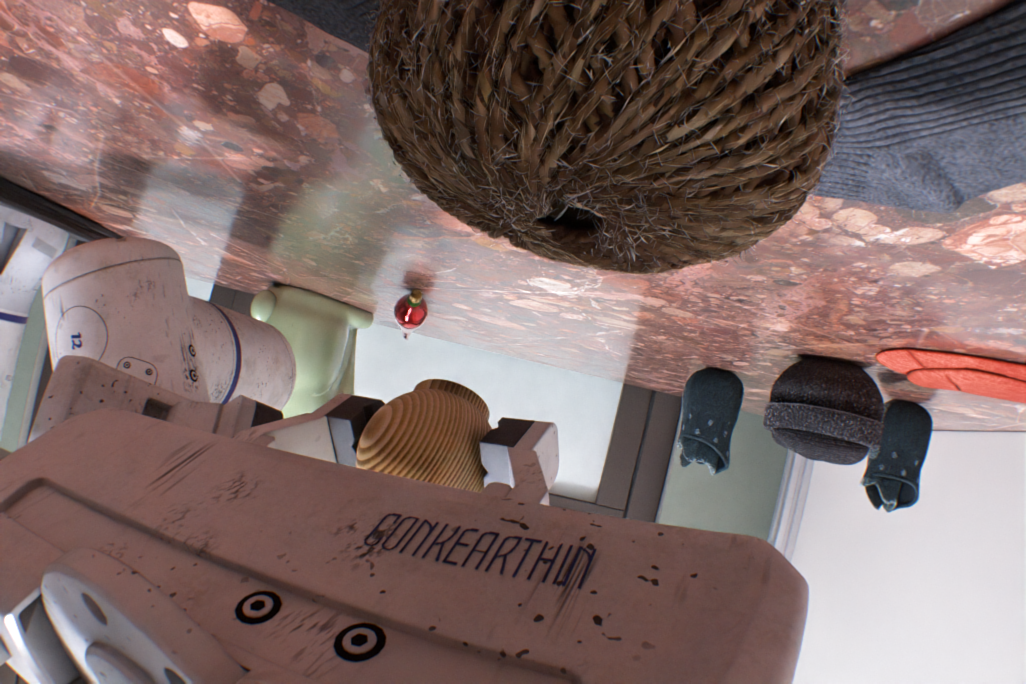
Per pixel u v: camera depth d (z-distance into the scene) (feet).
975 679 1.760
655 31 0.225
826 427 1.493
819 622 3.005
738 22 0.227
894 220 0.686
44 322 4.246
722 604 0.295
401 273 1.912
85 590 0.283
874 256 0.815
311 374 2.970
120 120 1.004
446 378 4.349
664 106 0.243
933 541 2.292
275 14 0.579
